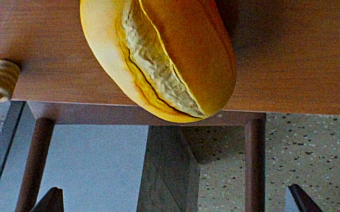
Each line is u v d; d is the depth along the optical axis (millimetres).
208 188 2018
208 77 328
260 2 344
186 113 349
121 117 945
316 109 421
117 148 1422
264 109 427
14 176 1464
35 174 914
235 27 363
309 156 1797
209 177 1958
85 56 399
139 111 927
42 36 387
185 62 314
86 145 1458
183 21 299
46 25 378
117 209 1307
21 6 366
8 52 403
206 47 315
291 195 134
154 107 342
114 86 422
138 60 311
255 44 373
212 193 2044
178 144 1673
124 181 1351
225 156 1844
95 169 1400
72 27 377
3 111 1762
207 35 312
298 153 1790
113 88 424
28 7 366
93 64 405
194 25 304
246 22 358
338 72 387
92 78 417
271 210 2103
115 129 1464
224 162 1873
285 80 399
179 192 1628
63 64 408
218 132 1741
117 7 294
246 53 381
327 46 368
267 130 1709
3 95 401
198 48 312
